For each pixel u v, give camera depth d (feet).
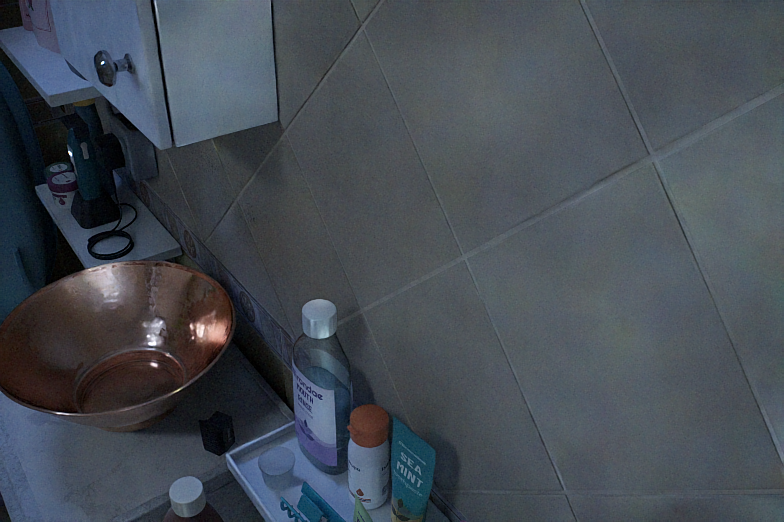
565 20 1.357
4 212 4.766
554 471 1.864
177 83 2.176
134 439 3.155
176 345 3.521
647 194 1.337
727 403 1.342
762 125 1.112
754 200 1.166
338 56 2.047
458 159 1.760
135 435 3.175
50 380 3.223
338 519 2.433
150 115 2.213
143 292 3.575
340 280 2.502
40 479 2.957
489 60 1.559
